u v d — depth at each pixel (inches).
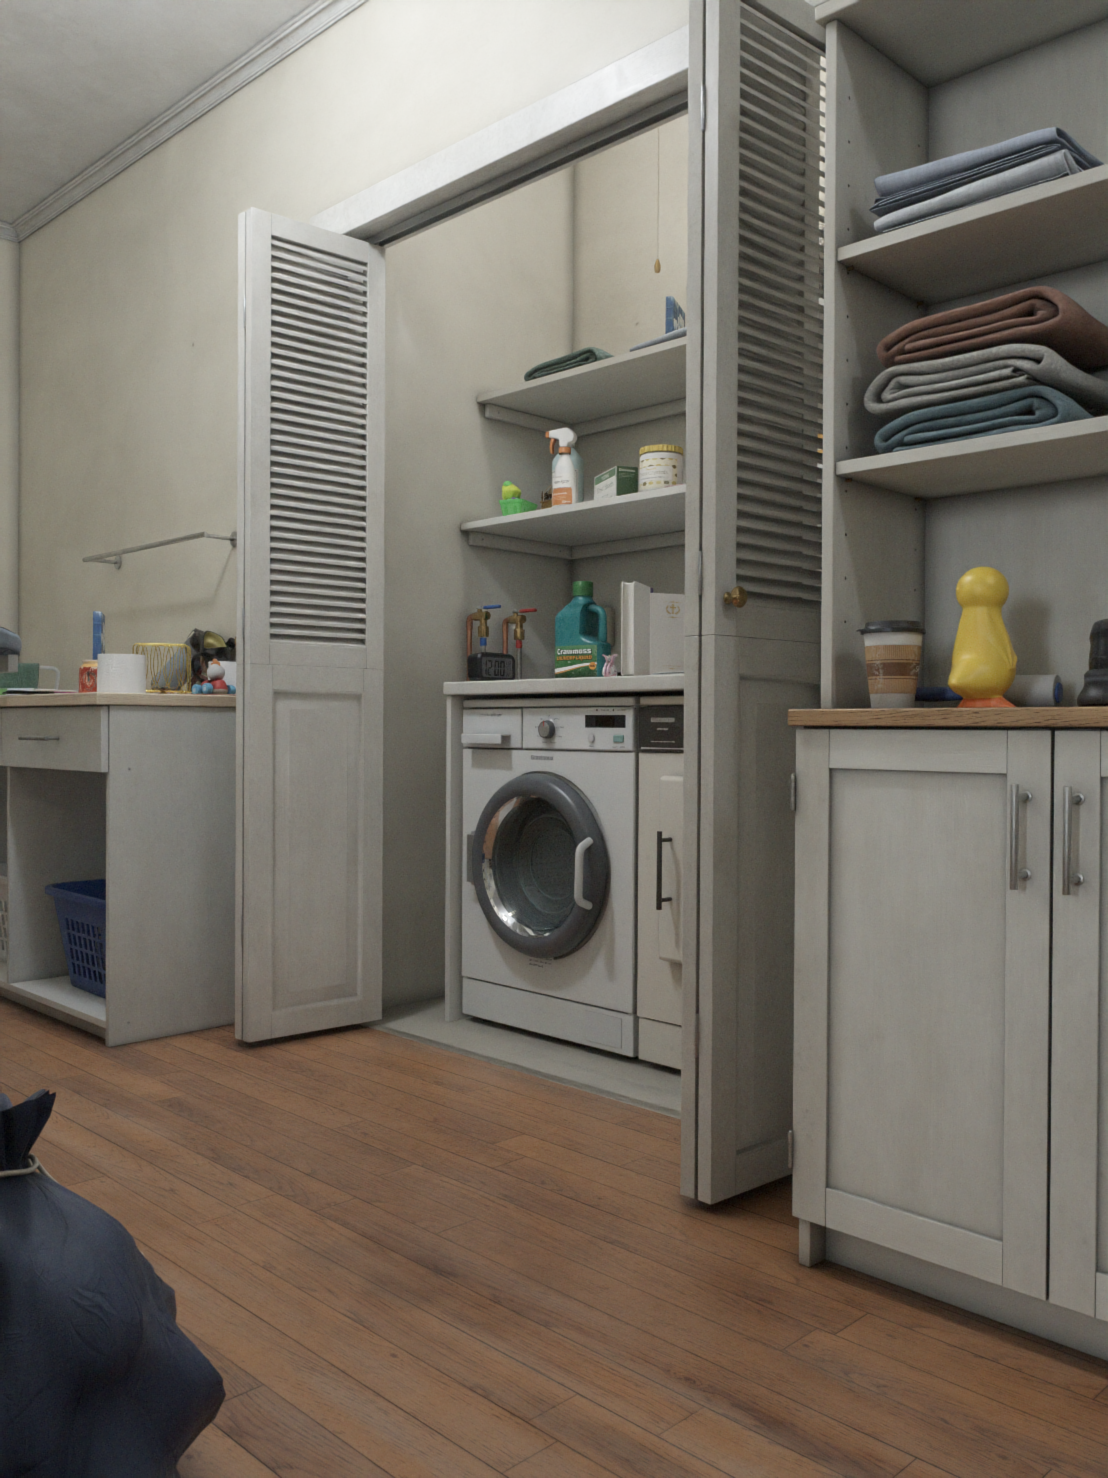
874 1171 65.56
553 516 129.44
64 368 171.09
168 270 149.81
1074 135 70.86
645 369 127.24
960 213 64.64
